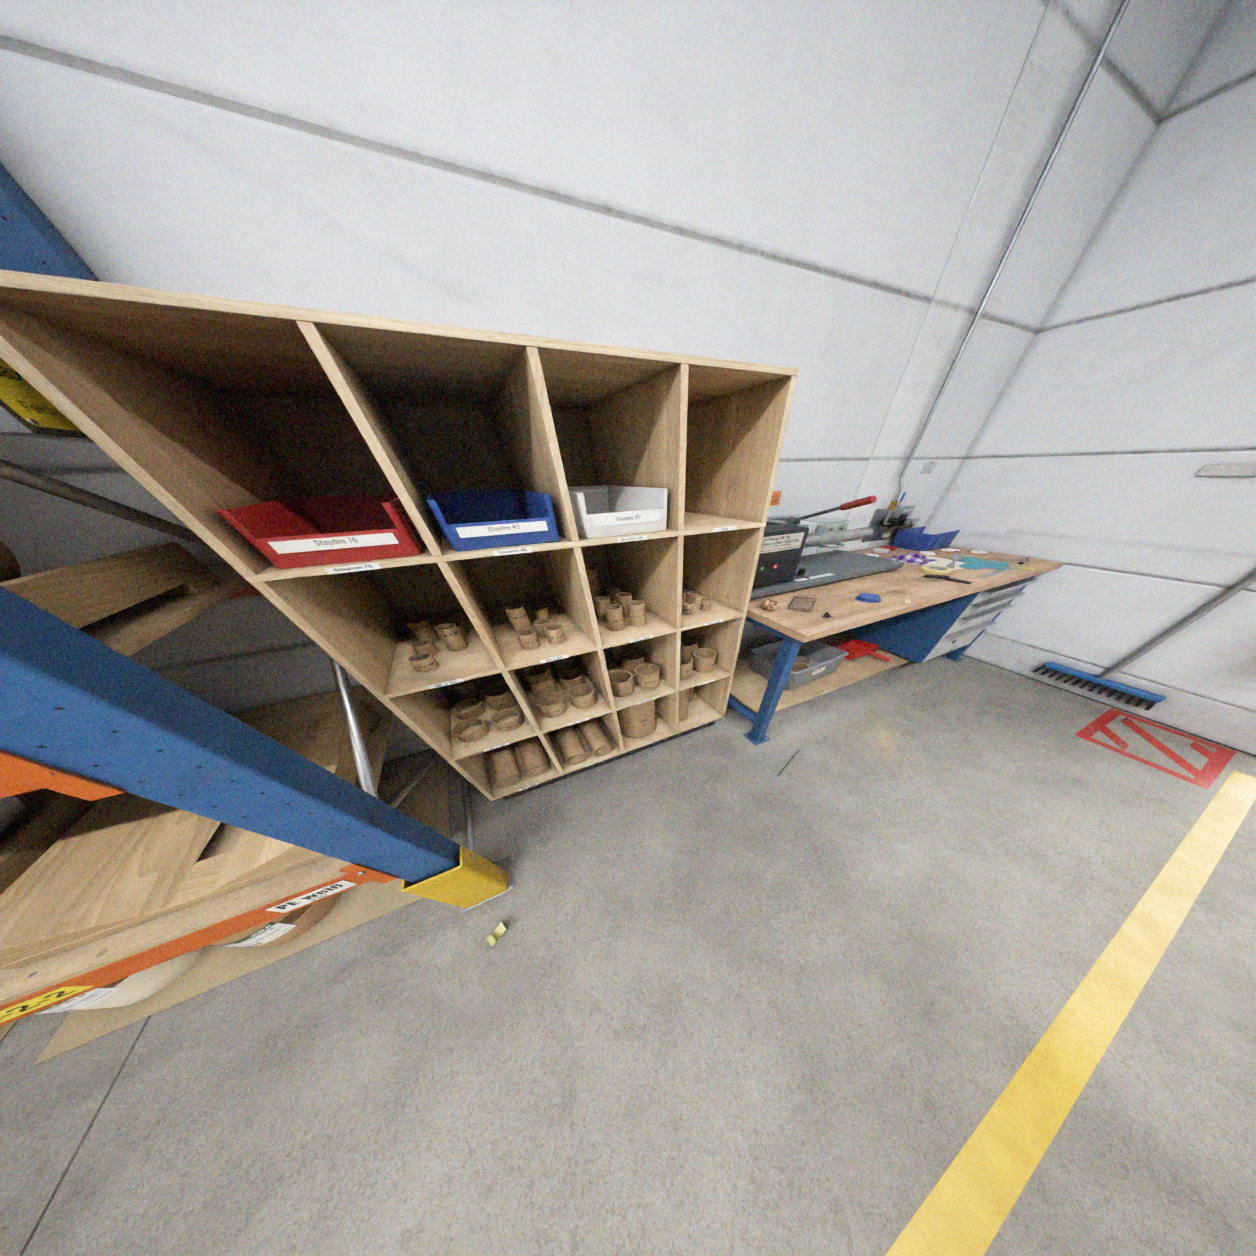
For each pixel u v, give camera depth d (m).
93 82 0.447
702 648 1.314
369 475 0.814
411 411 0.773
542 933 0.905
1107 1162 0.594
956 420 1.567
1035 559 1.653
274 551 0.502
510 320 0.751
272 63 0.485
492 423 0.849
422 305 0.685
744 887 0.994
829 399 1.216
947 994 0.785
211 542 0.454
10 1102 0.676
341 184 0.566
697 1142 0.620
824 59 0.698
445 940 0.896
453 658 0.856
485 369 0.559
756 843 1.109
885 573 1.494
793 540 1.140
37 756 0.304
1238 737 1.404
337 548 0.532
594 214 0.705
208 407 0.573
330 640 0.611
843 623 1.032
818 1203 0.566
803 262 0.913
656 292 0.825
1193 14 0.920
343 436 0.753
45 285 0.301
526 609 1.151
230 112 0.496
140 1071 0.708
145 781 0.358
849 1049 0.715
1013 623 1.884
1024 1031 0.732
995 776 1.326
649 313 0.846
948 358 1.320
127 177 0.493
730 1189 0.579
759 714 1.400
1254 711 1.349
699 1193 0.576
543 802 1.263
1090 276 1.275
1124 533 1.444
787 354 1.052
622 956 0.859
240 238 0.559
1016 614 1.858
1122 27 0.873
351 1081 0.690
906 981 0.807
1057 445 1.503
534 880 1.023
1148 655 1.521
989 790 1.270
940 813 1.191
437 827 1.179
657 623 1.024
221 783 0.397
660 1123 0.639
